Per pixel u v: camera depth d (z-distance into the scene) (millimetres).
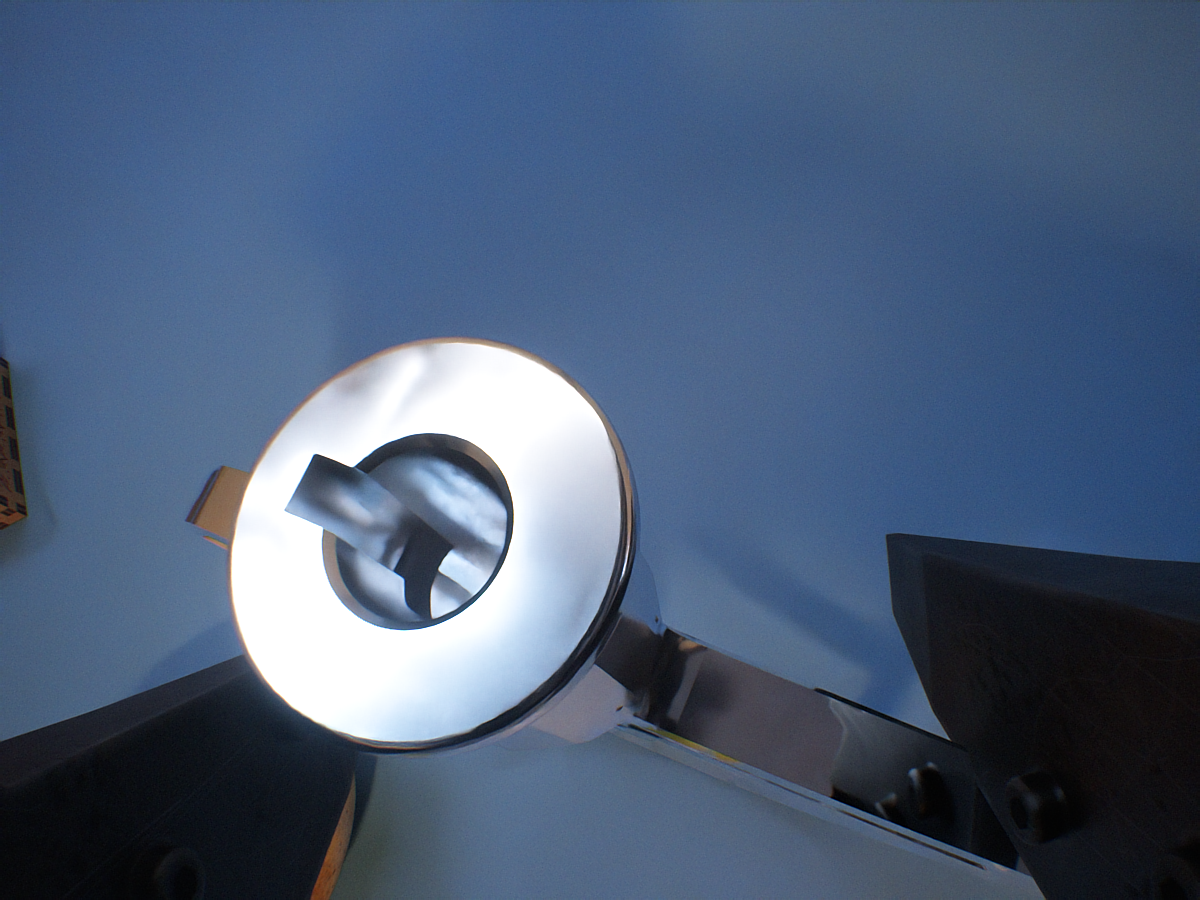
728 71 293
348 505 75
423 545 85
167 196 318
